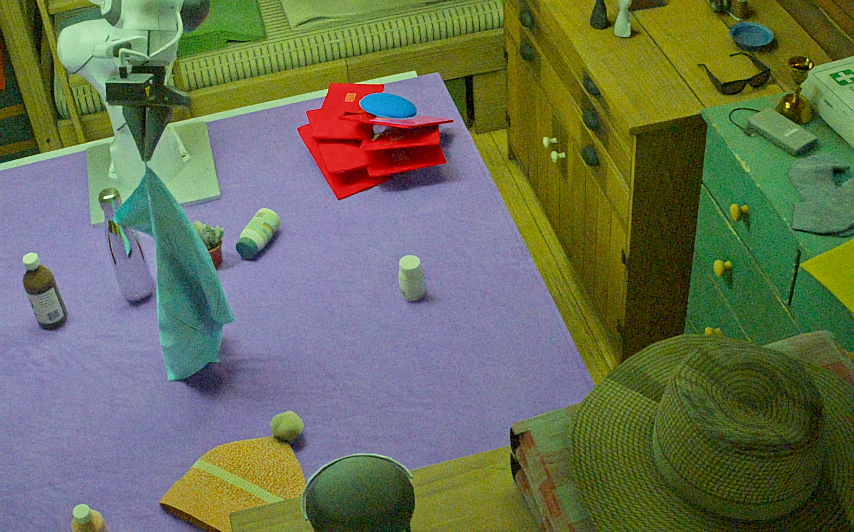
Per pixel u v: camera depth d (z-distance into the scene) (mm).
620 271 2984
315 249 2388
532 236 3635
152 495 1958
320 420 2060
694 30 2871
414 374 2124
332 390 2109
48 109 3503
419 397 2084
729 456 1178
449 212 2443
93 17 3871
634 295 2989
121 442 2048
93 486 1978
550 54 3157
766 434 1181
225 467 1970
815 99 2429
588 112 2898
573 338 3312
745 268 2450
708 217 2594
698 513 1236
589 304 3405
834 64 2462
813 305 2164
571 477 1320
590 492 1277
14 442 2060
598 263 3163
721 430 1187
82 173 2633
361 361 2156
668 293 3018
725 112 2464
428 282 2296
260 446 2002
